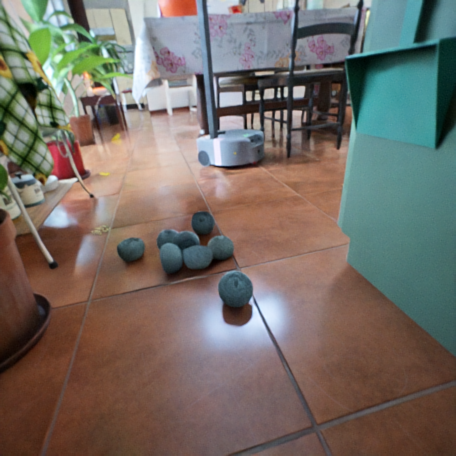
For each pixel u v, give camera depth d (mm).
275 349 482
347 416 381
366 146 540
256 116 3502
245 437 366
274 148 1840
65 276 728
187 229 910
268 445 358
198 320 555
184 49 1423
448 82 356
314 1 1711
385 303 554
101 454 363
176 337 521
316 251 740
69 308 616
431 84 387
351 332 499
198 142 1525
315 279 637
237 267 706
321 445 352
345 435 360
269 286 629
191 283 661
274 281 643
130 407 412
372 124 507
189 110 5221
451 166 388
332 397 402
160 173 1530
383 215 530
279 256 731
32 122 699
